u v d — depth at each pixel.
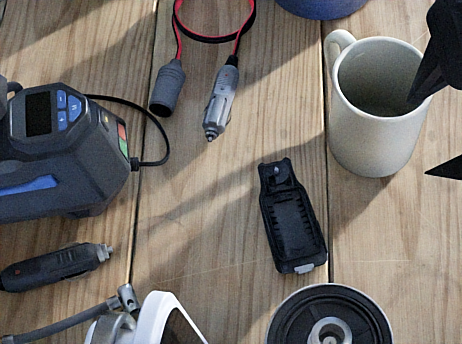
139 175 0.664
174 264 0.620
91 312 0.592
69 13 0.751
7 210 0.577
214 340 0.588
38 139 0.538
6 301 0.610
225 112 0.665
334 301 0.470
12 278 0.595
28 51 0.731
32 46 0.734
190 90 0.699
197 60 0.715
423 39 0.715
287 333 0.466
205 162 0.663
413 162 0.653
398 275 0.606
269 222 0.627
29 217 0.597
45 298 0.610
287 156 0.662
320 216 0.634
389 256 0.614
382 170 0.632
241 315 0.597
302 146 0.666
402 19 0.728
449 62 0.350
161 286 0.611
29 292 0.613
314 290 0.477
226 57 0.715
